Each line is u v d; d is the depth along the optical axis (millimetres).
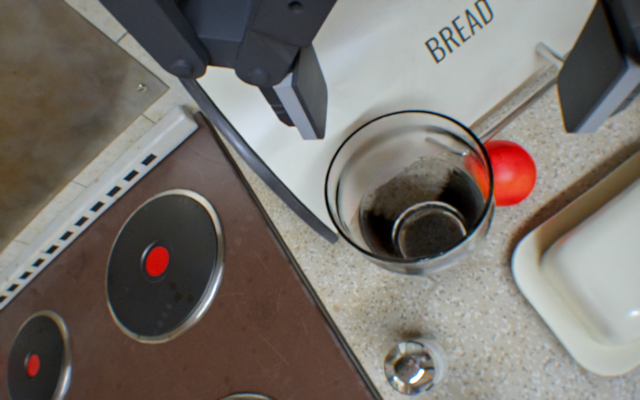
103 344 454
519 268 271
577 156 293
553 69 329
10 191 493
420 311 306
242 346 371
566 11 284
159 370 403
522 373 255
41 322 513
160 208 489
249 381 353
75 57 418
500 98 321
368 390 306
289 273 379
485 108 321
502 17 273
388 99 285
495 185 276
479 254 302
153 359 412
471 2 266
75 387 448
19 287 570
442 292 304
